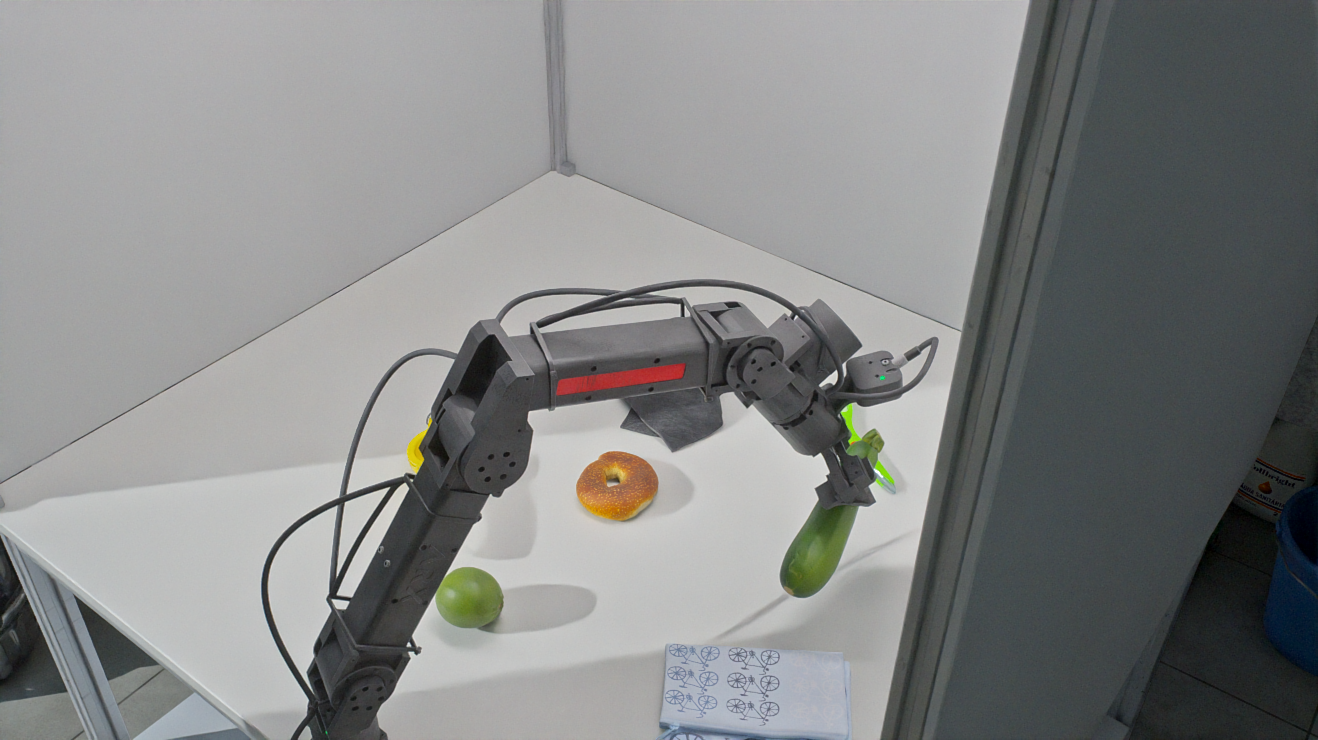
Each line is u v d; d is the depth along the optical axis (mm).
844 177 1741
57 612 1556
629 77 1900
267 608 1106
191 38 1447
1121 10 371
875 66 1624
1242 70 547
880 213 1733
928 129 1620
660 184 1970
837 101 1687
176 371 1617
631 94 1915
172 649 1286
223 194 1568
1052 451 541
